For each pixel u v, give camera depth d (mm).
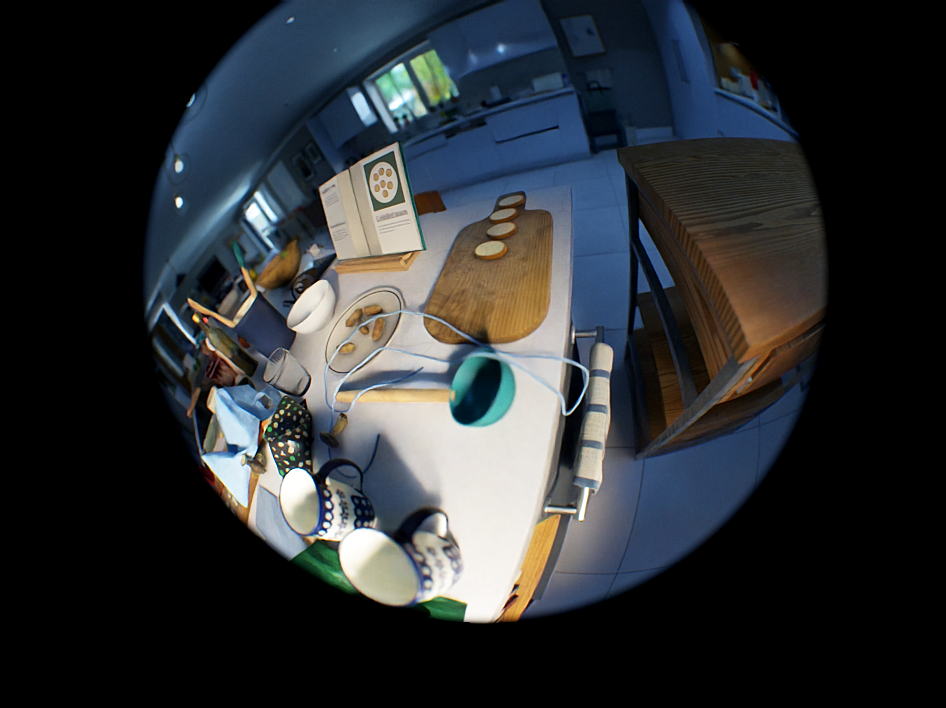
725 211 242
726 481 442
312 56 1523
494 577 121
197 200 2142
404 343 396
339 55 1940
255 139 2537
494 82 2792
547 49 2285
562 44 2185
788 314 120
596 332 407
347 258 704
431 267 526
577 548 552
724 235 220
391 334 399
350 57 2212
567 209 492
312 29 1018
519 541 149
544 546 352
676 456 667
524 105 2476
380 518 195
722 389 197
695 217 260
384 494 220
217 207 3721
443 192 3688
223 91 806
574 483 252
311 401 372
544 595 394
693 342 581
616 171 2342
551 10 1848
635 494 638
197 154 1192
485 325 338
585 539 574
